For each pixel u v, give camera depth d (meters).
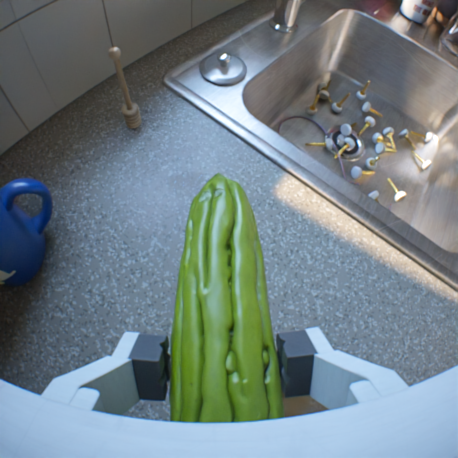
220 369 0.066
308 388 0.068
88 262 0.233
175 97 0.366
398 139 0.598
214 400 0.059
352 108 0.638
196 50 0.429
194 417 0.057
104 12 0.306
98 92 0.358
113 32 0.336
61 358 0.176
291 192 0.303
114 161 0.301
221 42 0.442
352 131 0.593
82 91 0.349
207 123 0.346
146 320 0.212
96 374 0.054
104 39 0.331
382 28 0.575
